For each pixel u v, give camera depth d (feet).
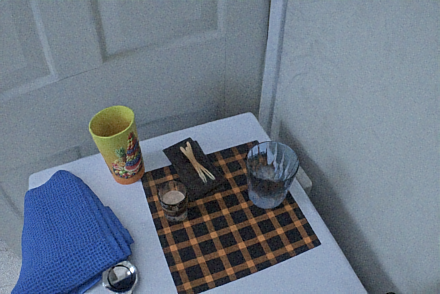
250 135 2.260
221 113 2.805
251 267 1.621
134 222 1.791
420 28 1.116
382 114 1.518
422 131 1.282
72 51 1.841
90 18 1.751
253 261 1.644
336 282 1.562
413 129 1.335
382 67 1.419
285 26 2.147
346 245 2.147
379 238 1.766
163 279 1.573
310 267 1.626
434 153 1.239
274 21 2.176
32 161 2.256
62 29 1.708
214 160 2.094
